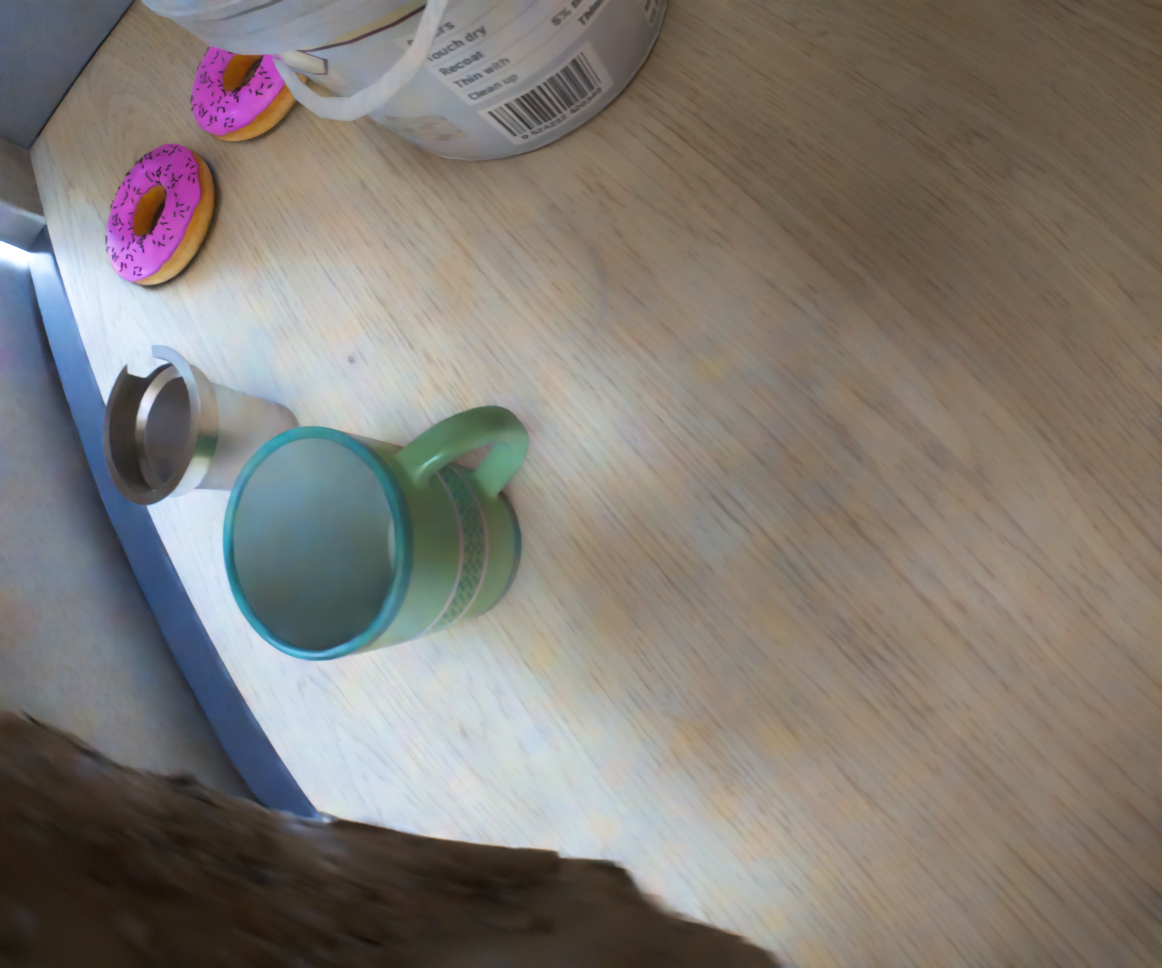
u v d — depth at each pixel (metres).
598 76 0.359
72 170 0.636
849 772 0.240
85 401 0.528
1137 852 0.184
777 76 0.347
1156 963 0.178
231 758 0.378
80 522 0.465
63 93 0.694
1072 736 0.200
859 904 0.214
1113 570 0.212
